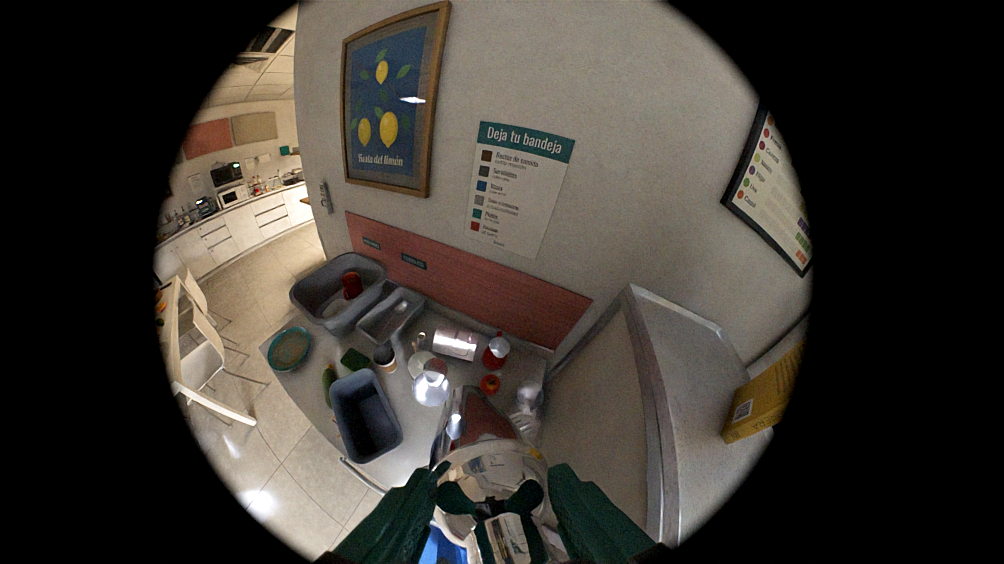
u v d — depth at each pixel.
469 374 0.572
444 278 0.633
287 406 0.806
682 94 0.147
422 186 0.452
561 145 0.303
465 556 0.413
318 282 0.615
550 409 0.473
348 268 0.743
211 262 1.233
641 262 0.356
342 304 0.642
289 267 1.878
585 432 0.268
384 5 0.178
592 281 0.437
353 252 0.734
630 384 0.227
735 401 0.122
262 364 0.930
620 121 0.233
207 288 1.119
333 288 0.692
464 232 0.506
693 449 0.095
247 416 0.558
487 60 0.246
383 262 0.731
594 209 0.347
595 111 0.242
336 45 0.261
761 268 0.190
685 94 0.144
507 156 0.356
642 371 0.201
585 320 0.509
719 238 0.236
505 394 0.534
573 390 0.404
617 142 0.257
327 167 0.571
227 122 0.891
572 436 0.298
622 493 0.117
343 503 0.504
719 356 0.211
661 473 0.088
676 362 0.199
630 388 0.222
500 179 0.390
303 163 0.617
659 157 0.234
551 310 0.532
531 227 0.426
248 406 0.648
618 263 0.384
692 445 0.099
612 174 0.294
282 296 1.512
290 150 2.175
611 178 0.299
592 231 0.374
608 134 0.256
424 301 0.689
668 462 0.089
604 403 0.265
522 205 0.406
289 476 0.480
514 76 0.254
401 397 0.468
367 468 0.292
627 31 0.124
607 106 0.227
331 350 0.516
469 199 0.446
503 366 0.614
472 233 0.498
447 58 0.260
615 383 0.265
